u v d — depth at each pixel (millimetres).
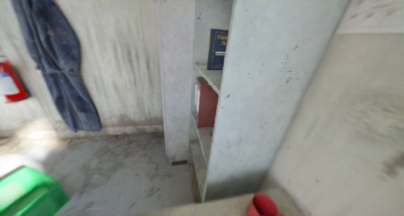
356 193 355
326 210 427
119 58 1453
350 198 368
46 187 1171
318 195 449
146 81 1624
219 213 486
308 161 479
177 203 1168
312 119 461
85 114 1592
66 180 1281
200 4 774
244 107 460
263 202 476
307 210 487
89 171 1378
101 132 1836
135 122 1862
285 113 511
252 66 393
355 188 357
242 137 529
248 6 317
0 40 1207
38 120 1601
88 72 1461
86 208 1091
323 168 432
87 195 1177
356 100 350
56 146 1639
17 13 1102
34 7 1085
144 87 1654
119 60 1462
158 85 1675
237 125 493
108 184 1274
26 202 1097
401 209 285
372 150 325
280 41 373
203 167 1008
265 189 707
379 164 314
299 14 348
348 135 368
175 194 1233
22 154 1506
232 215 483
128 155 1590
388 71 297
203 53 907
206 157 698
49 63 1275
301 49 397
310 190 475
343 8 362
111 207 1109
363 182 342
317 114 445
